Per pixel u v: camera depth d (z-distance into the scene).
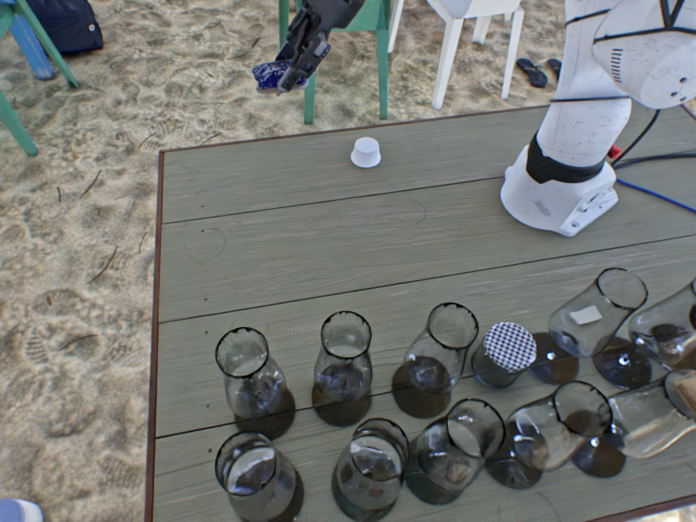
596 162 0.715
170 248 0.783
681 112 1.027
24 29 2.110
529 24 2.721
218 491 0.566
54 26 2.257
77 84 2.286
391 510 0.556
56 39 2.315
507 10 1.956
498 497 0.567
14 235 1.733
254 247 0.787
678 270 0.772
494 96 2.297
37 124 2.118
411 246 0.794
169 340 0.683
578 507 0.562
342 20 0.626
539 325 0.707
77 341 1.485
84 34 2.352
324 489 0.569
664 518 1.216
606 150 0.700
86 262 1.672
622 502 0.566
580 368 0.667
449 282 0.751
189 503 0.557
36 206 1.820
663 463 0.593
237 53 2.488
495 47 2.573
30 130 2.092
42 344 1.478
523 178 0.796
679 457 0.597
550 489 0.573
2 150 2.013
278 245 0.790
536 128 0.986
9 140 2.051
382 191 0.869
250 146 0.938
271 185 0.874
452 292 0.740
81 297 1.586
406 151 0.936
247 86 2.317
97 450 1.291
